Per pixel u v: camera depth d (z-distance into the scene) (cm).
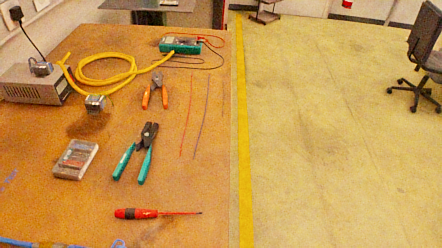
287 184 166.9
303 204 156.6
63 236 48.8
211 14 195.9
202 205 55.5
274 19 362.6
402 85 262.5
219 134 71.3
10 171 58.9
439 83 270.9
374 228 145.8
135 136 69.4
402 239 140.7
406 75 278.8
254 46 306.1
